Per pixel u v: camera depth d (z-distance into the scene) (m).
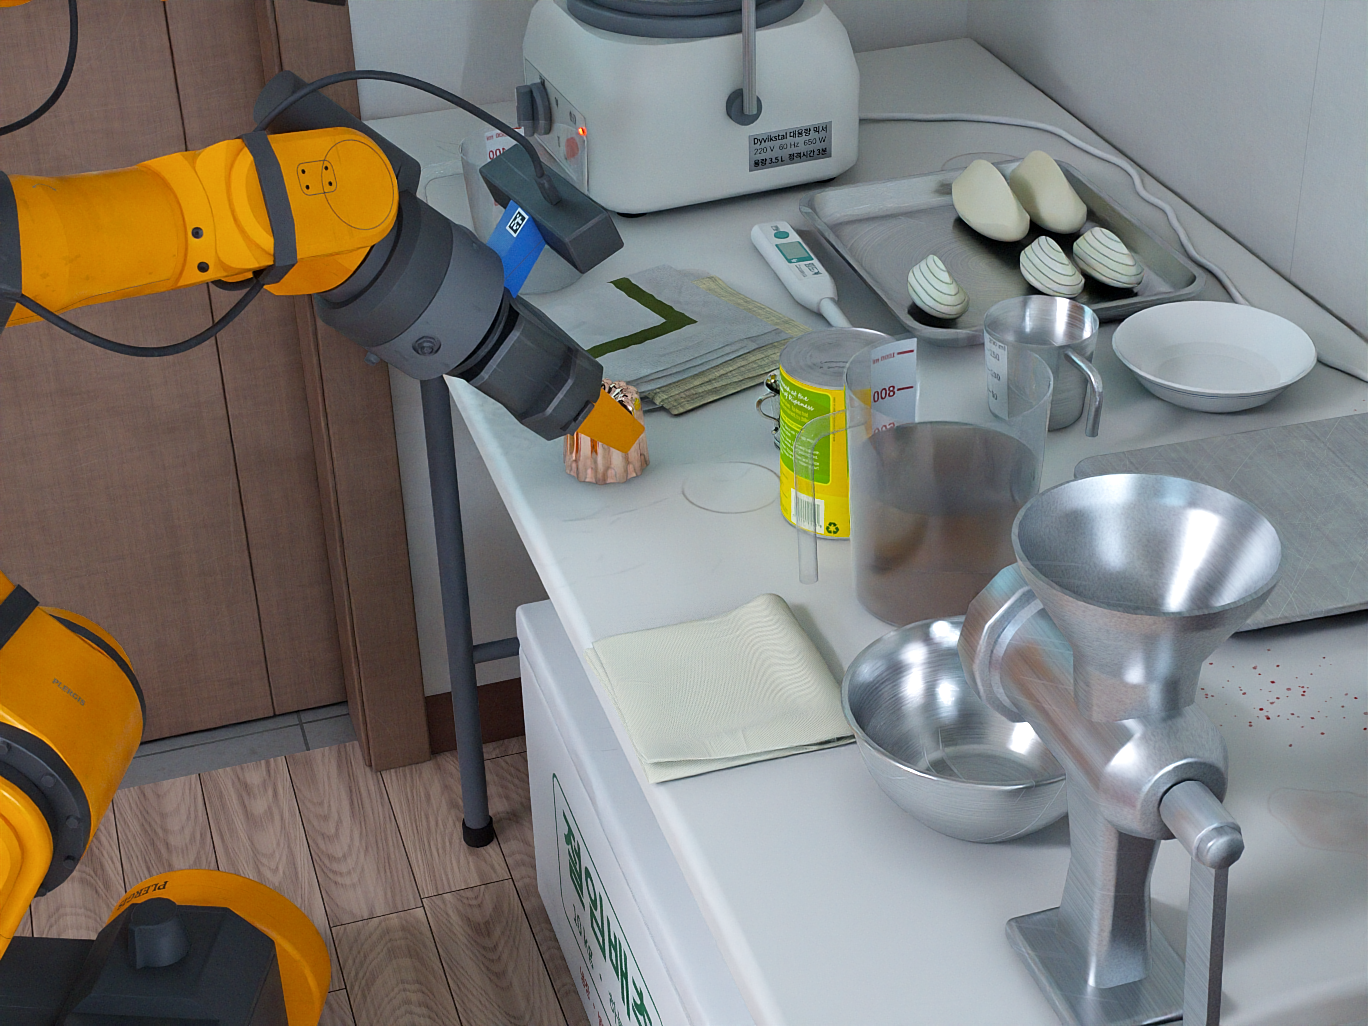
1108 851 0.919
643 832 1.672
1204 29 1.654
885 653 1.100
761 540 1.297
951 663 1.120
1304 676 1.166
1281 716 1.137
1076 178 1.689
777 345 1.495
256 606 2.285
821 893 1.031
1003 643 0.943
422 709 2.260
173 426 2.154
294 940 1.841
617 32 1.662
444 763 2.293
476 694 2.092
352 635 2.204
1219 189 1.676
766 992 0.977
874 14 2.039
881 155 1.793
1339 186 1.518
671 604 1.242
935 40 2.072
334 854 2.174
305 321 2.041
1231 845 0.841
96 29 1.942
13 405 2.093
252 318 2.123
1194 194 1.715
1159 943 0.978
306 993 1.857
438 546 1.999
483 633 2.251
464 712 2.092
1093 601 0.822
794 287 1.558
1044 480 1.346
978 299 1.559
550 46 1.724
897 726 1.107
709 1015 1.508
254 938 1.794
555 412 1.266
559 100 1.717
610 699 1.161
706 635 1.202
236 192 1.104
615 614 1.235
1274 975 0.976
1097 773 0.875
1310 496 1.283
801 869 1.046
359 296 1.205
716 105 1.658
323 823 2.215
